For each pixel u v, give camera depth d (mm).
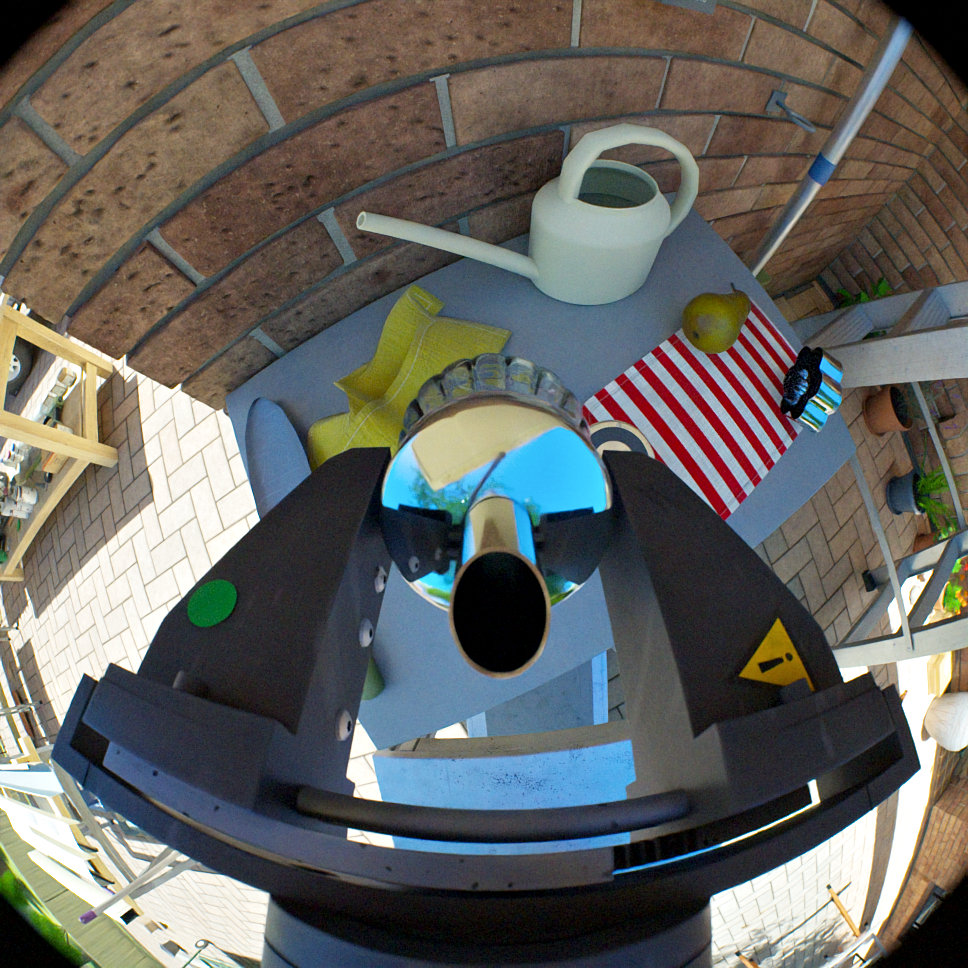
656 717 53
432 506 78
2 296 595
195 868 983
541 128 267
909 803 648
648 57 185
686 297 373
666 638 55
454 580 52
